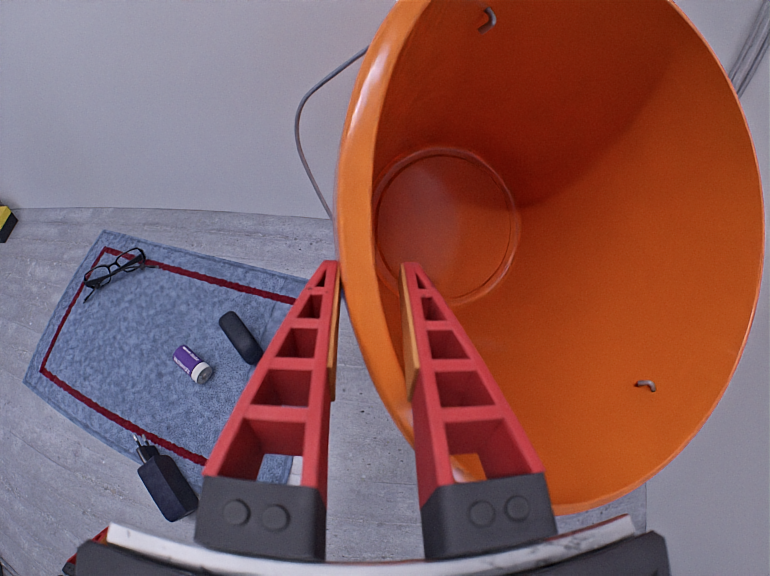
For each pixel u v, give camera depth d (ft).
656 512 0.978
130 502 0.941
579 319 0.877
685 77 0.421
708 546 0.620
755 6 0.392
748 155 0.396
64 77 0.896
